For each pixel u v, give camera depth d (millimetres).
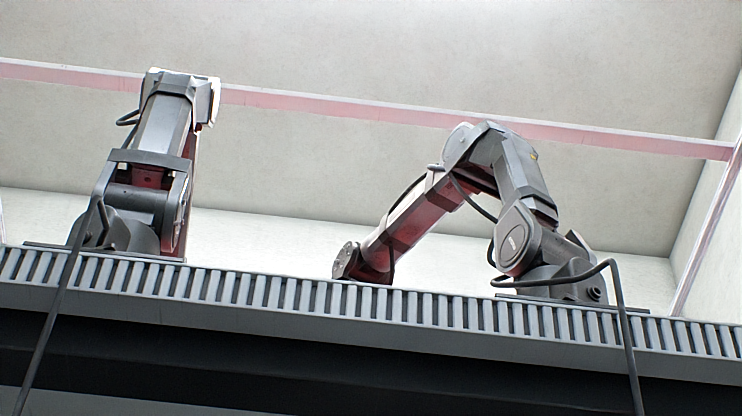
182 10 3039
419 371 914
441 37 3062
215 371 893
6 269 892
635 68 3102
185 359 895
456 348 910
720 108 3177
